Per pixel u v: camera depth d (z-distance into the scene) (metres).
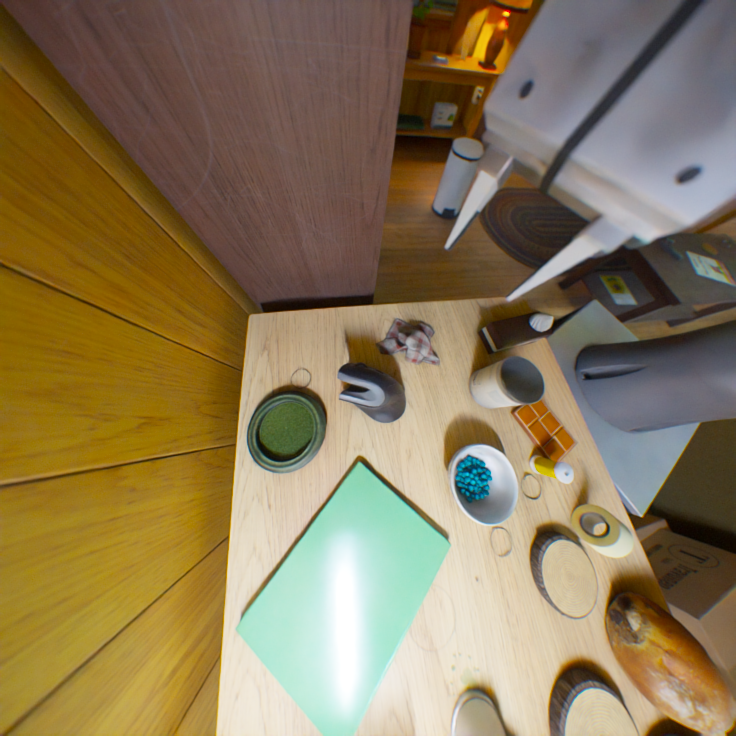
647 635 0.194
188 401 0.223
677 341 0.330
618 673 0.207
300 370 0.307
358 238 0.286
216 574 0.231
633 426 0.390
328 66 0.140
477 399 0.307
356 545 0.225
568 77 0.081
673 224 0.080
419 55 1.448
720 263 1.039
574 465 0.288
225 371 0.298
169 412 0.198
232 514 0.234
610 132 0.080
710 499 0.648
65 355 0.126
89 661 0.118
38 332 0.115
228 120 0.158
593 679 0.196
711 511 0.647
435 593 0.222
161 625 0.163
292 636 0.193
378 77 0.148
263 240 0.267
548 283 1.457
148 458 0.173
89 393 0.136
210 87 0.140
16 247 0.109
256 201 0.219
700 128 0.067
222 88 0.142
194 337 0.243
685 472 0.702
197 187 0.198
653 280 0.975
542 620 0.220
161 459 0.184
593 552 0.249
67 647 0.110
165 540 0.177
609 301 1.254
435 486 0.264
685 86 0.067
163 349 0.199
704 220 2.058
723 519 0.624
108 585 0.133
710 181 0.070
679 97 0.068
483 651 0.207
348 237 0.282
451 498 0.260
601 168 0.084
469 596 0.224
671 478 0.736
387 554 0.225
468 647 0.207
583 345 0.488
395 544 0.229
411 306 0.368
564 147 0.088
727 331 0.284
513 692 0.196
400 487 0.260
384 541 0.229
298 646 0.190
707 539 0.656
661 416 0.349
